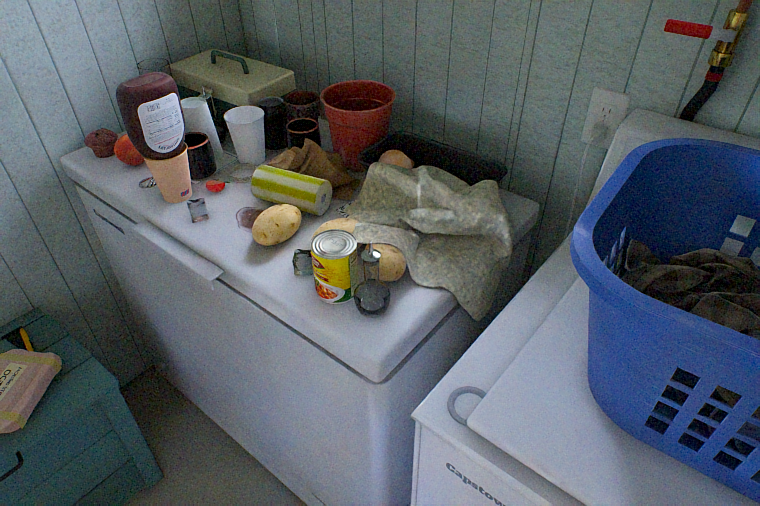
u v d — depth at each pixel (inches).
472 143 50.42
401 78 51.96
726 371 18.93
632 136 36.06
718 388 23.35
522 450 24.66
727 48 32.74
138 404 69.16
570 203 46.94
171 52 57.75
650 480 23.55
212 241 41.03
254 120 49.52
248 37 63.64
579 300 31.95
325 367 37.06
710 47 34.72
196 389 62.91
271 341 40.93
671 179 27.84
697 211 28.40
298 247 40.36
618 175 24.93
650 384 21.80
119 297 65.11
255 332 42.10
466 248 39.78
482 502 27.36
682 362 19.91
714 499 22.93
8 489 46.82
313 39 56.95
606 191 23.93
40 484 49.29
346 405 38.01
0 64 46.41
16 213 52.16
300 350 38.32
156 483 61.09
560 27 39.99
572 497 23.87
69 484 51.89
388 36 50.44
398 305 35.57
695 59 35.60
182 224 42.74
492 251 39.51
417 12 47.17
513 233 41.69
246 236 41.46
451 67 47.71
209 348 51.77
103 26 51.48
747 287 26.75
